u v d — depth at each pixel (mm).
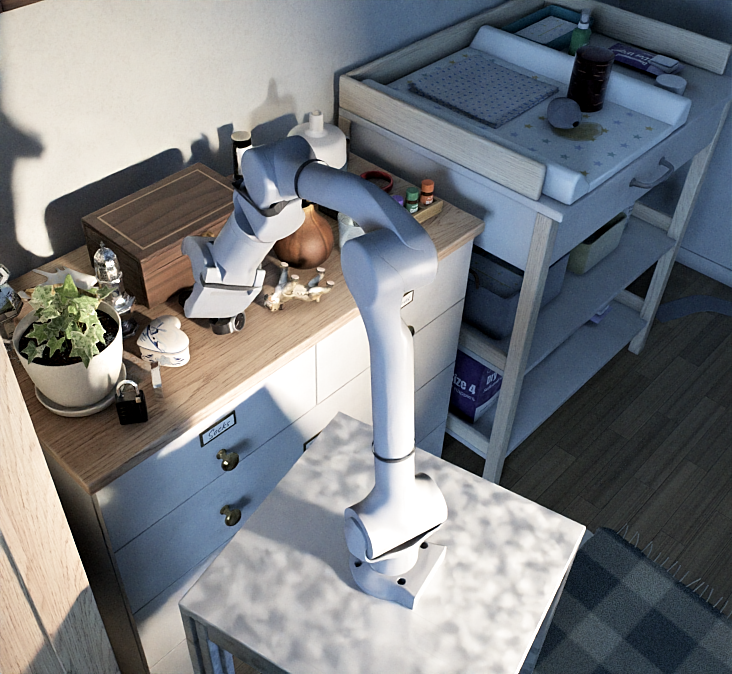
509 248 1716
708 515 2160
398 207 781
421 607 1018
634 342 2581
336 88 1873
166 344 1284
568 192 1572
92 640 1146
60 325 1167
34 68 1323
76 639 1116
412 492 954
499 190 1651
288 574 1048
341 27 1789
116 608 1469
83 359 1139
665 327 2699
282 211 962
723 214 2760
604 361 2375
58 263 1498
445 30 2008
